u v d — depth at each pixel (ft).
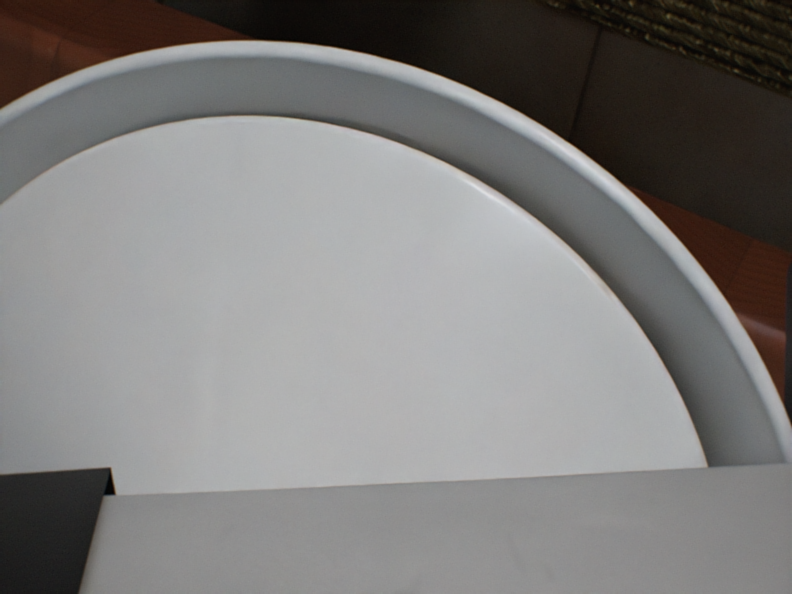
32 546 0.216
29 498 0.250
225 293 0.453
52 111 0.467
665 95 3.588
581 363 0.444
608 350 0.444
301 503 0.254
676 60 3.537
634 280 0.445
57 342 0.471
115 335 0.463
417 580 0.208
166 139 0.464
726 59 1.910
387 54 3.833
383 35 3.814
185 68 0.455
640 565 0.211
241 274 0.453
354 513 0.244
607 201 0.434
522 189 0.448
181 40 1.054
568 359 0.443
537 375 0.443
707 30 1.897
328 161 0.451
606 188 0.432
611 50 3.591
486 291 0.444
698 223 0.991
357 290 0.447
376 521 0.238
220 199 0.457
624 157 3.702
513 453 0.444
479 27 3.700
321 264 0.449
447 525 0.234
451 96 0.437
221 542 0.230
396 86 0.442
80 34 1.039
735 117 3.541
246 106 0.462
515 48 3.687
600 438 0.445
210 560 0.221
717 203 3.657
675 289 0.436
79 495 0.251
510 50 3.695
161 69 0.456
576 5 1.959
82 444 0.465
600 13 1.951
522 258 0.444
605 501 0.245
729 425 0.445
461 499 0.251
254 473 0.445
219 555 0.223
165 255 0.460
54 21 1.046
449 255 0.445
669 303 0.440
